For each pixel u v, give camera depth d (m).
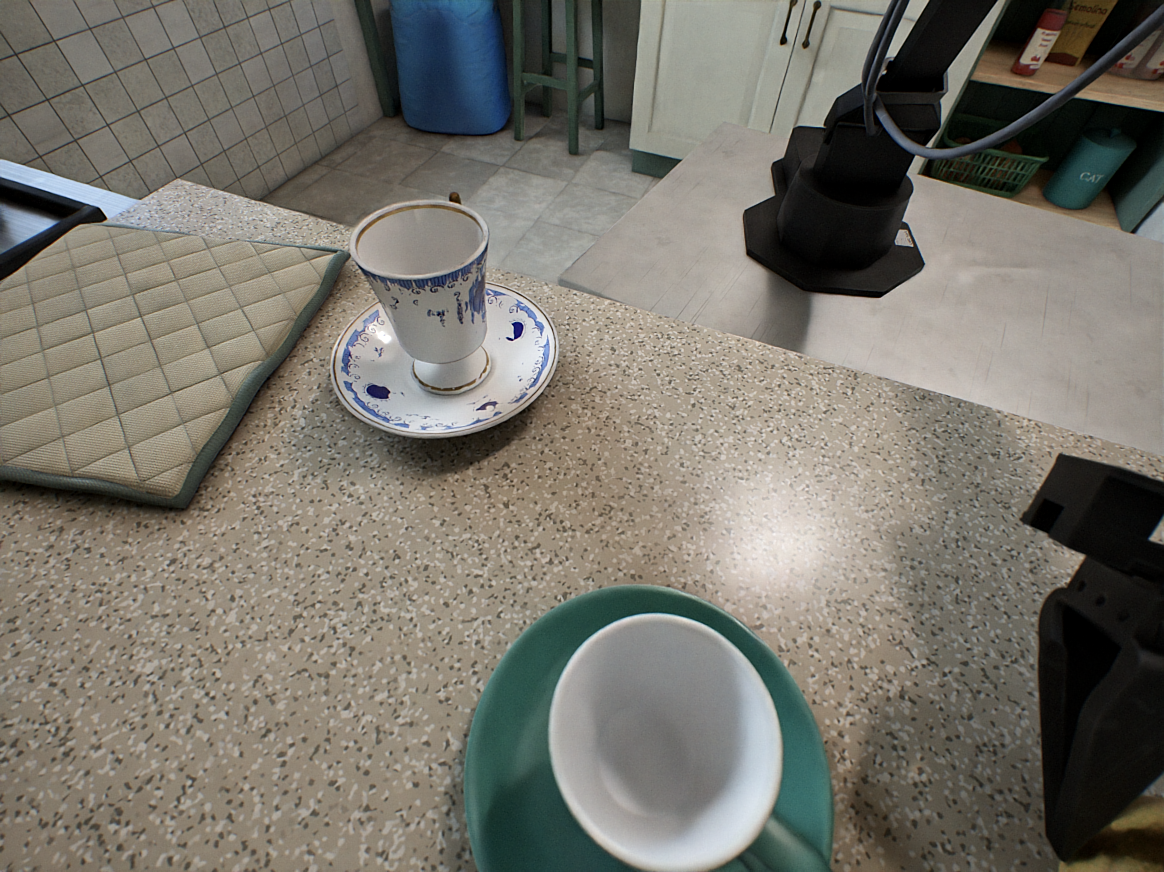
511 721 0.193
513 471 0.271
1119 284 0.638
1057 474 0.168
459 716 0.205
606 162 2.288
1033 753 0.202
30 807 0.185
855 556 0.248
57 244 0.356
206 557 0.240
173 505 0.250
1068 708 0.171
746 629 0.206
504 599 0.232
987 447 0.287
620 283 0.618
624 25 2.237
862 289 0.607
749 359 0.323
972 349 0.566
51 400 0.276
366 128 2.422
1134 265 0.662
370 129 2.417
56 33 1.377
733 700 0.159
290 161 2.118
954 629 0.229
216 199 0.413
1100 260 0.667
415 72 2.217
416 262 0.274
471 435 0.284
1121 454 0.287
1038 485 0.274
